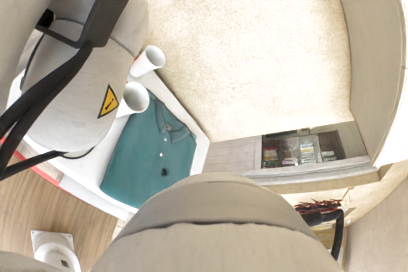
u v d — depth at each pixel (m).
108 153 0.378
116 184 0.362
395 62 0.114
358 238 1.597
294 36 0.376
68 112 0.059
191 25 0.438
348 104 0.481
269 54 0.459
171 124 0.596
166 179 0.528
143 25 0.076
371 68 0.228
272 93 0.584
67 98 0.056
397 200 0.702
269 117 0.689
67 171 0.276
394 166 0.599
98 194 0.343
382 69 0.176
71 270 0.157
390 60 0.130
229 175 0.091
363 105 0.348
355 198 1.144
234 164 1.788
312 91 0.512
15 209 0.157
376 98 0.249
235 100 0.665
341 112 0.527
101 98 0.074
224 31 0.435
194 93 0.688
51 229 0.234
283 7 0.311
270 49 0.443
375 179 0.840
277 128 0.729
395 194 0.769
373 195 1.012
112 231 0.391
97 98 0.071
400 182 0.691
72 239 0.274
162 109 0.558
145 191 0.447
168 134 0.576
